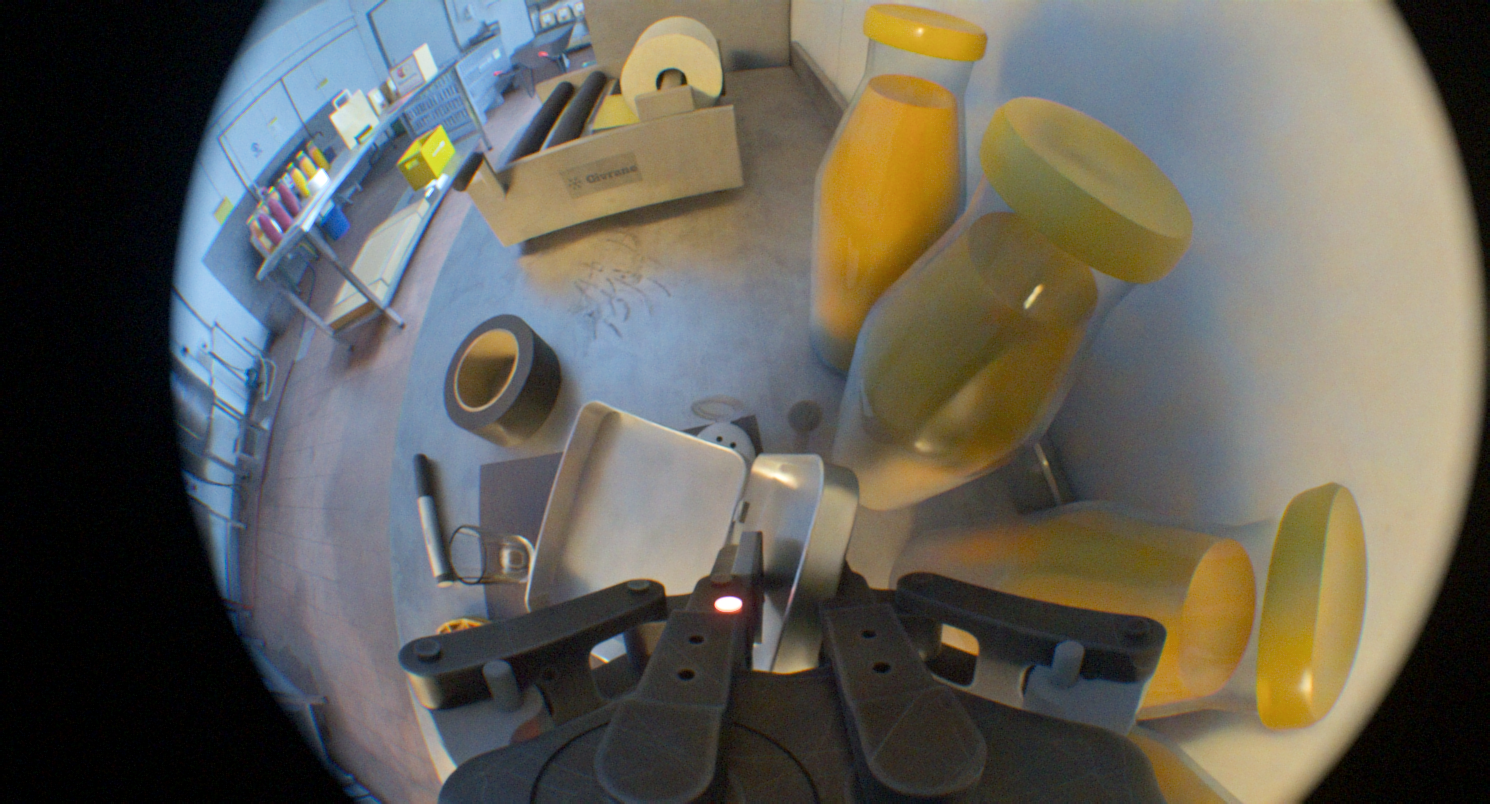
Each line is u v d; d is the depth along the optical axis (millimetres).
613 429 164
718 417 254
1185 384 129
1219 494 108
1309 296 62
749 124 525
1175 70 90
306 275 1377
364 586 556
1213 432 114
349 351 1104
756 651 92
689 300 345
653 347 317
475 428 213
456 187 213
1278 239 72
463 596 176
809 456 88
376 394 1028
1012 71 188
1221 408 109
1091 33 122
